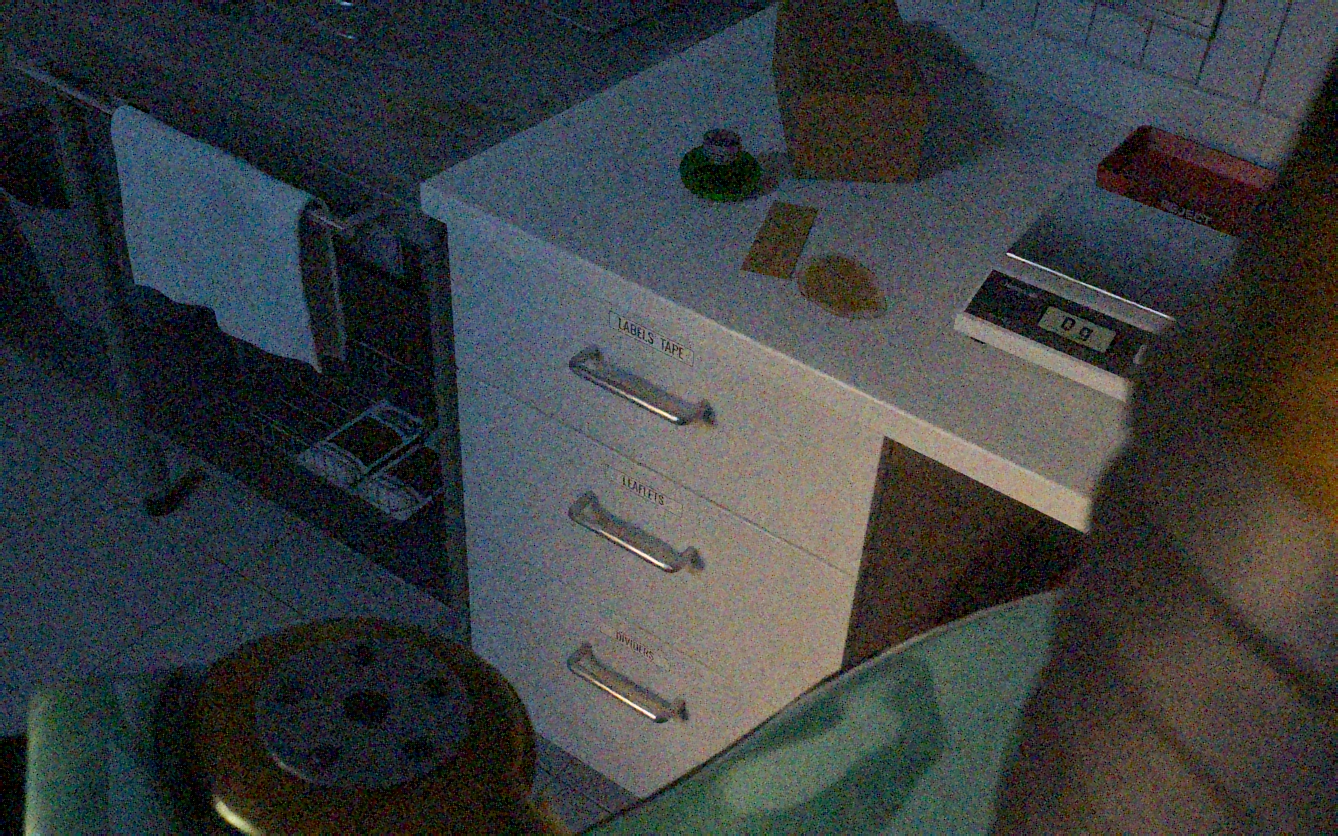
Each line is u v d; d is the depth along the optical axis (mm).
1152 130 1505
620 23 1606
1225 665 78
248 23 1545
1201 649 80
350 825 290
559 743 1696
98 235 1763
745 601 1360
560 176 1318
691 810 270
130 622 1895
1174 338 87
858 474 1188
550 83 1526
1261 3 1439
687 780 287
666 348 1239
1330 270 67
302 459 1854
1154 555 85
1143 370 87
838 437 1178
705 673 1458
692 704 1499
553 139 1373
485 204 1262
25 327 2066
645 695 1540
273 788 291
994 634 310
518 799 311
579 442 1377
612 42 1629
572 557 1484
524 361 1359
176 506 2071
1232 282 78
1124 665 83
